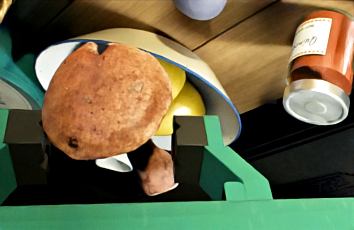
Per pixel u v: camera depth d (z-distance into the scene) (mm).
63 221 122
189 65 610
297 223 141
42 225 120
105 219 126
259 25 622
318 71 556
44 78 676
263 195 155
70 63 149
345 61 560
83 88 147
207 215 135
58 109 147
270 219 139
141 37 610
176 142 165
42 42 728
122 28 634
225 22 627
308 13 590
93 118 145
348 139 2427
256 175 161
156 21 646
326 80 569
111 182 3478
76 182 3604
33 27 698
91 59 150
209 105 764
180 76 644
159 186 182
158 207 133
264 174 2961
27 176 157
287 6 585
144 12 633
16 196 3817
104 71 148
